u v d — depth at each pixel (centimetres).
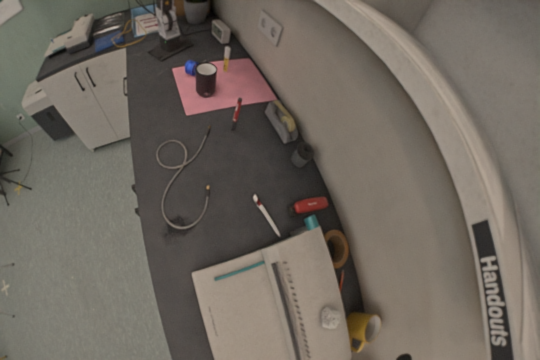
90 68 92.8
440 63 10.7
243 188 54.8
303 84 53.9
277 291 36.9
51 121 143.1
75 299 115.4
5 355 79.4
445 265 14.2
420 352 13.8
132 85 72.0
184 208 52.5
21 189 149.5
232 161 58.2
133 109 66.6
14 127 156.2
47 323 104.3
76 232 135.9
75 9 93.7
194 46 83.3
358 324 32.4
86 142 147.0
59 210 142.5
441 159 15.9
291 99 62.8
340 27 31.2
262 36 66.1
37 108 124.4
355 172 41.8
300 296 34.0
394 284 28.7
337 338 29.0
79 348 99.8
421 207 22.0
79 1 89.8
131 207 144.8
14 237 130.2
